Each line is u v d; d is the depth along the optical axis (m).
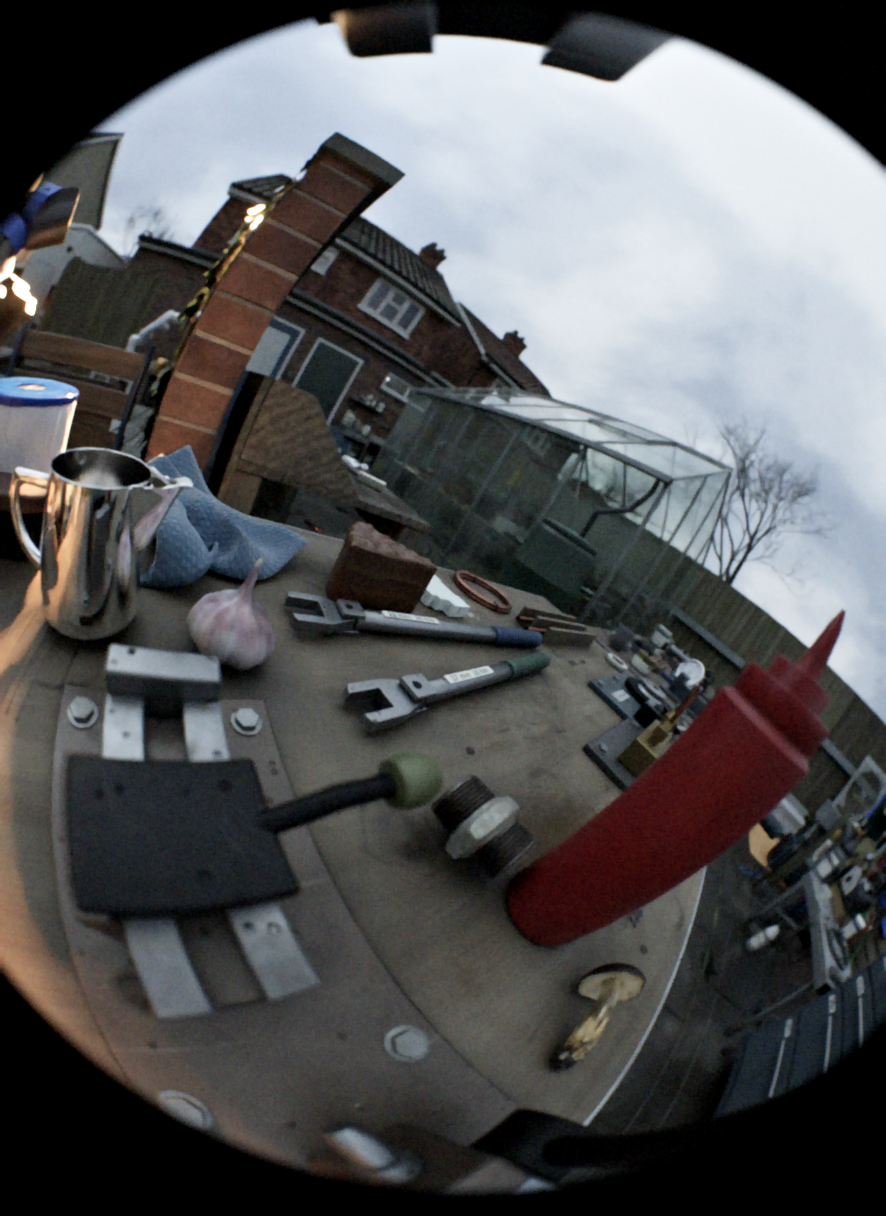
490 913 0.128
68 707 0.077
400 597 0.366
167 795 0.059
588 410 3.420
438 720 0.257
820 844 1.013
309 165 0.213
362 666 0.264
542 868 0.134
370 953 0.082
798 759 0.072
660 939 0.132
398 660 0.300
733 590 3.508
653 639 1.871
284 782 0.134
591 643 0.721
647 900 0.095
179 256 2.140
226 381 0.406
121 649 0.081
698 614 3.794
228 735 0.136
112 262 1.425
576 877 0.114
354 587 0.324
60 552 0.082
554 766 0.278
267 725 0.156
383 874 0.126
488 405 2.642
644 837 0.100
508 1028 0.067
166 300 2.556
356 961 0.076
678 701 0.983
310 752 0.168
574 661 0.571
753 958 0.670
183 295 2.696
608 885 0.102
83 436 0.375
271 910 0.057
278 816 0.075
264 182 3.247
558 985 0.094
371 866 0.127
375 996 0.064
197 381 0.375
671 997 0.526
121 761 0.056
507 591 0.749
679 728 0.485
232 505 0.593
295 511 2.961
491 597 0.639
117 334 1.691
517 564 1.725
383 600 0.355
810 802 2.246
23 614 0.082
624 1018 0.073
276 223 0.269
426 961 0.092
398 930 0.102
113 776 0.050
